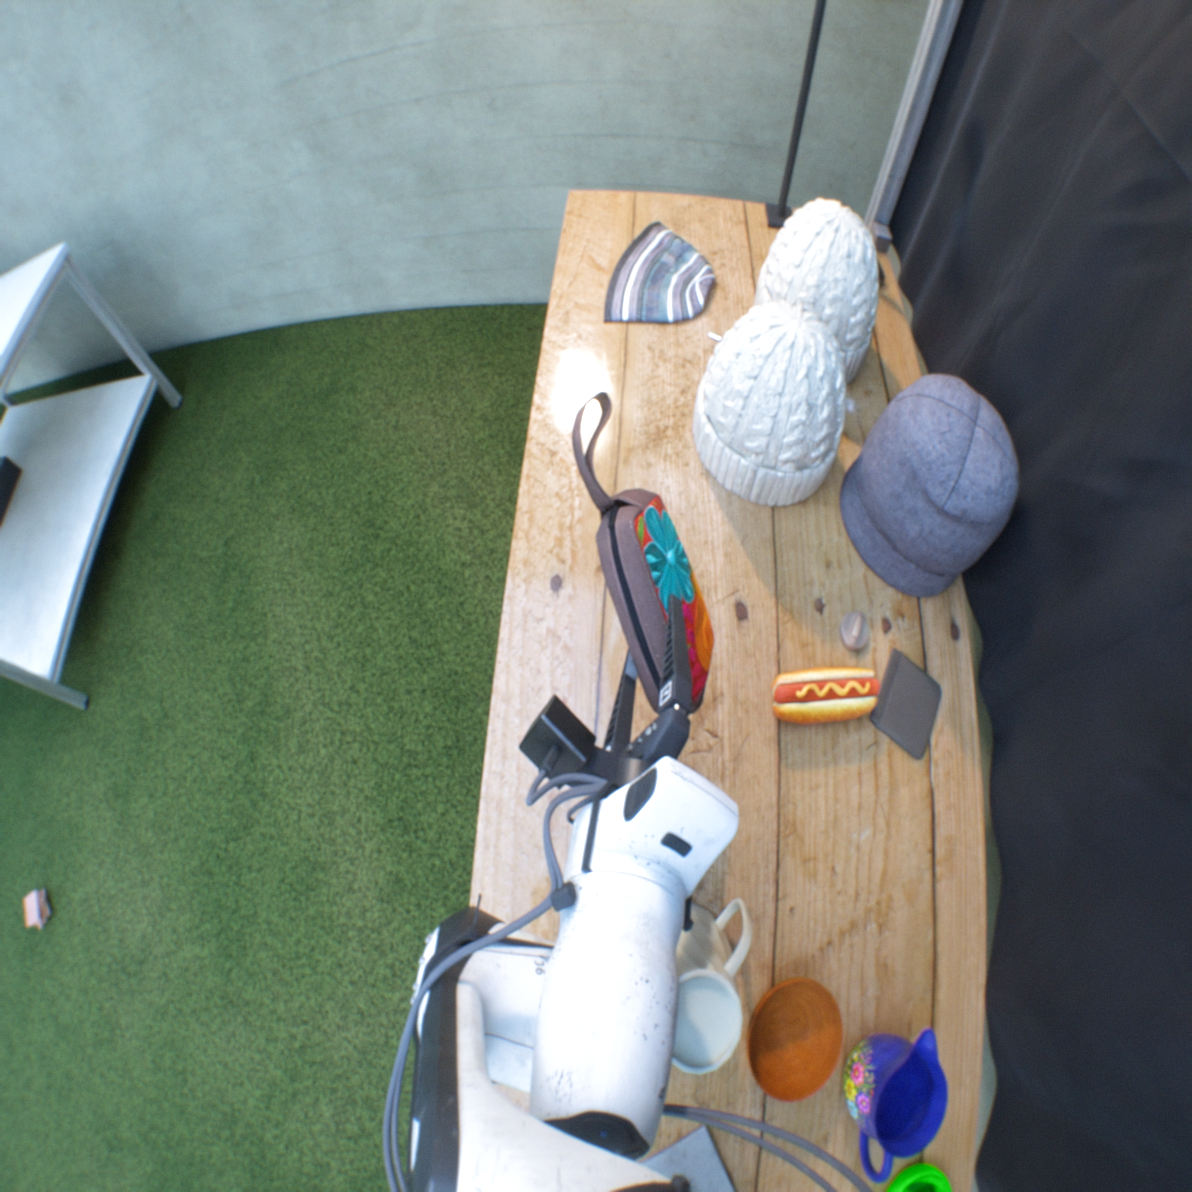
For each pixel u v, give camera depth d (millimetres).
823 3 593
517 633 695
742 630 681
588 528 739
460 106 1328
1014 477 503
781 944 554
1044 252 463
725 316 861
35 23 802
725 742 637
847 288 672
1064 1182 301
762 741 634
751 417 636
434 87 1273
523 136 1413
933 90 655
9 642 1385
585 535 736
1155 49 248
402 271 1861
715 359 678
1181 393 287
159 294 1843
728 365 632
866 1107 407
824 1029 495
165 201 1461
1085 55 337
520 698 667
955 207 675
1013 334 547
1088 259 393
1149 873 309
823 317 713
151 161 1310
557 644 688
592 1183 145
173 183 1406
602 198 987
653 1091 228
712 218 953
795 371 583
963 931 532
